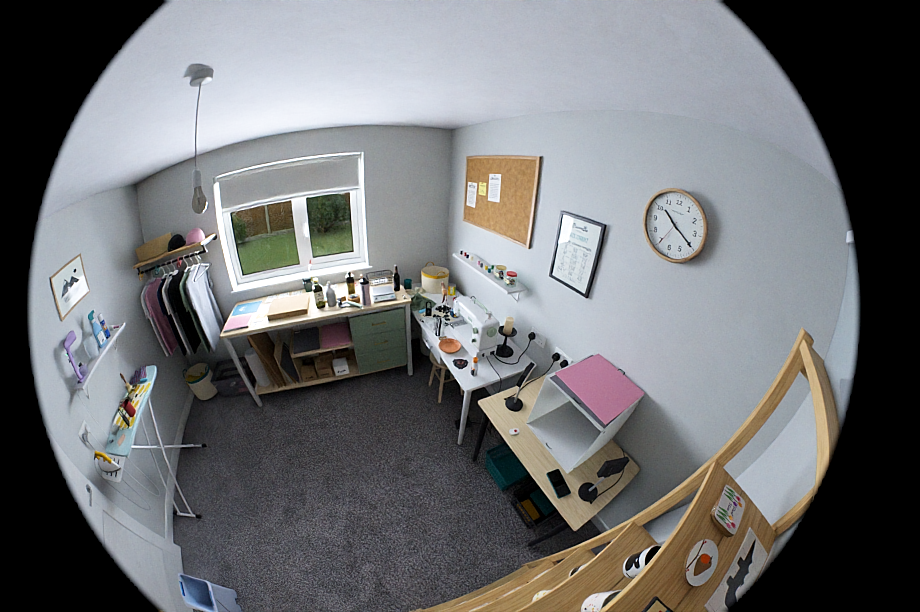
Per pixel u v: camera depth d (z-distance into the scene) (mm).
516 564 1032
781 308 314
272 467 1502
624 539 373
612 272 1075
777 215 268
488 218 1928
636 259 937
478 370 1650
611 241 1043
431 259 2735
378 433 1964
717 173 468
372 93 972
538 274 1575
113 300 792
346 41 423
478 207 2021
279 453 1630
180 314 1408
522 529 1262
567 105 927
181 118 470
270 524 1084
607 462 751
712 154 454
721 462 230
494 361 1730
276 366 2052
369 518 1314
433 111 1418
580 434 1180
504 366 1687
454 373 1620
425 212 2452
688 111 432
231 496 1153
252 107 756
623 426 1079
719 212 516
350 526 1236
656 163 707
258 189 1720
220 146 1270
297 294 2170
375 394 2342
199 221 1510
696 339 702
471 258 2084
